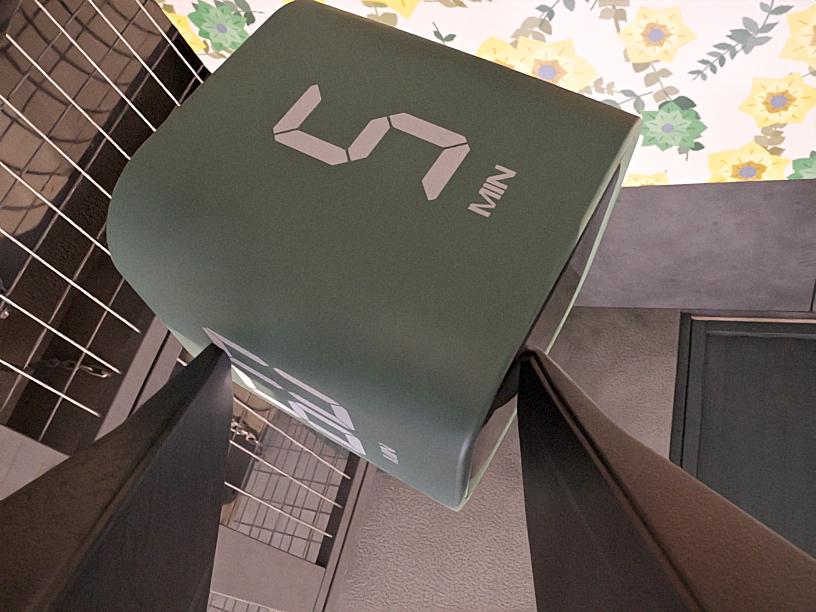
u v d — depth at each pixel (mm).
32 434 813
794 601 51
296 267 78
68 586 52
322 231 79
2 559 53
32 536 56
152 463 70
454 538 1754
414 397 75
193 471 84
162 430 76
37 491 62
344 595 1787
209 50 445
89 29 694
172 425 77
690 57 350
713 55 344
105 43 721
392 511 1870
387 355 75
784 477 1536
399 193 81
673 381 1744
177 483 78
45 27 644
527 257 76
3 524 57
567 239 77
